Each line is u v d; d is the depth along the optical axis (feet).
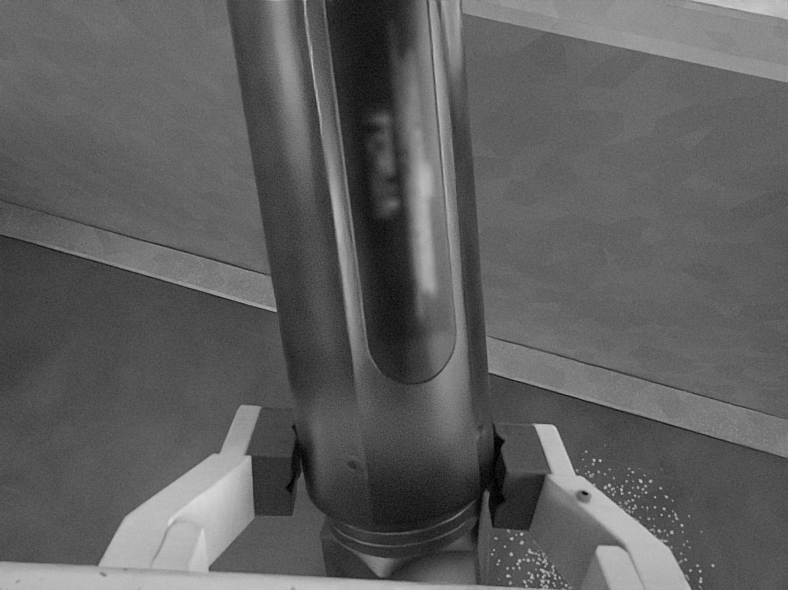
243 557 1.210
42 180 1.316
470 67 0.610
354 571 0.351
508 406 1.350
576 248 0.897
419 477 0.303
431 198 0.277
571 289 1.037
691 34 0.527
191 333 1.414
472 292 0.315
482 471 0.334
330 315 0.290
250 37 0.274
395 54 0.256
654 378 1.351
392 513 0.306
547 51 0.562
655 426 1.336
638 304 1.015
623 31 0.528
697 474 1.293
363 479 0.306
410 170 0.269
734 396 1.306
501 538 1.232
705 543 1.235
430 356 0.292
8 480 1.268
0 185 1.438
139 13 0.686
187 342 1.404
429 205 0.277
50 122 1.027
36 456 1.289
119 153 1.062
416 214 0.274
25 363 1.377
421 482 0.303
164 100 0.848
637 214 0.767
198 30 0.683
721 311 0.950
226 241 1.336
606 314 1.094
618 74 0.563
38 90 0.932
